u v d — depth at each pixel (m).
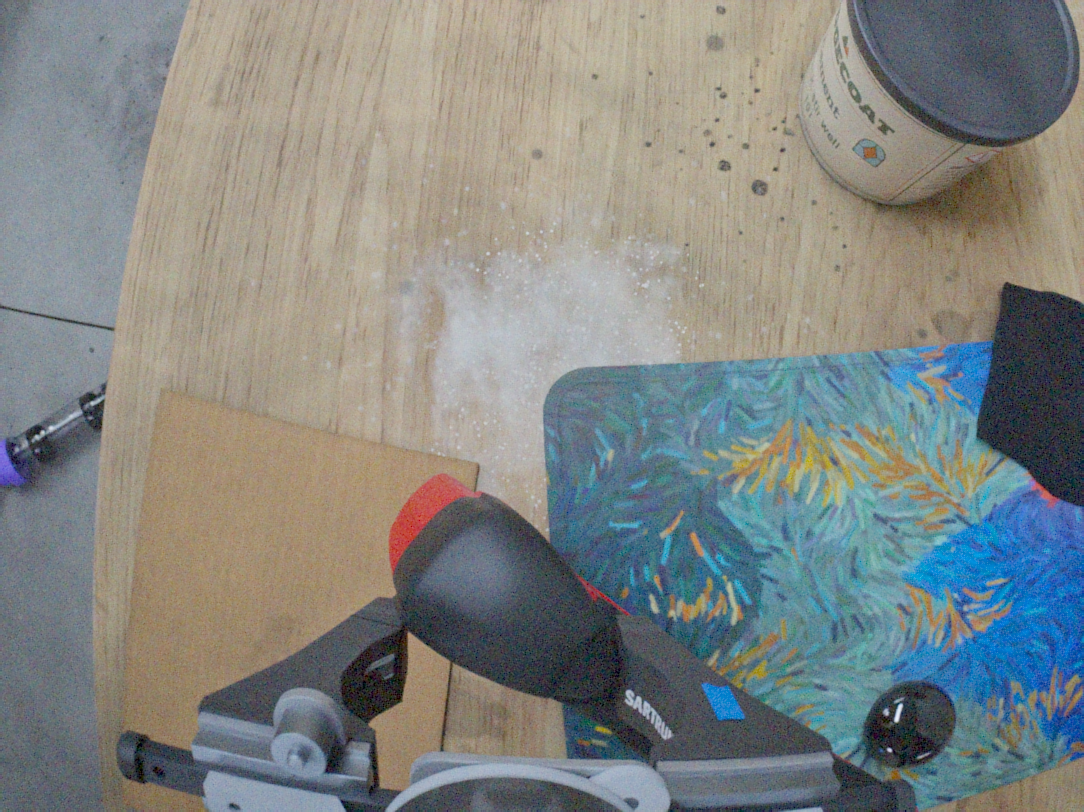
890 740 0.361
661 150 0.487
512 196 0.466
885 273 0.484
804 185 0.494
